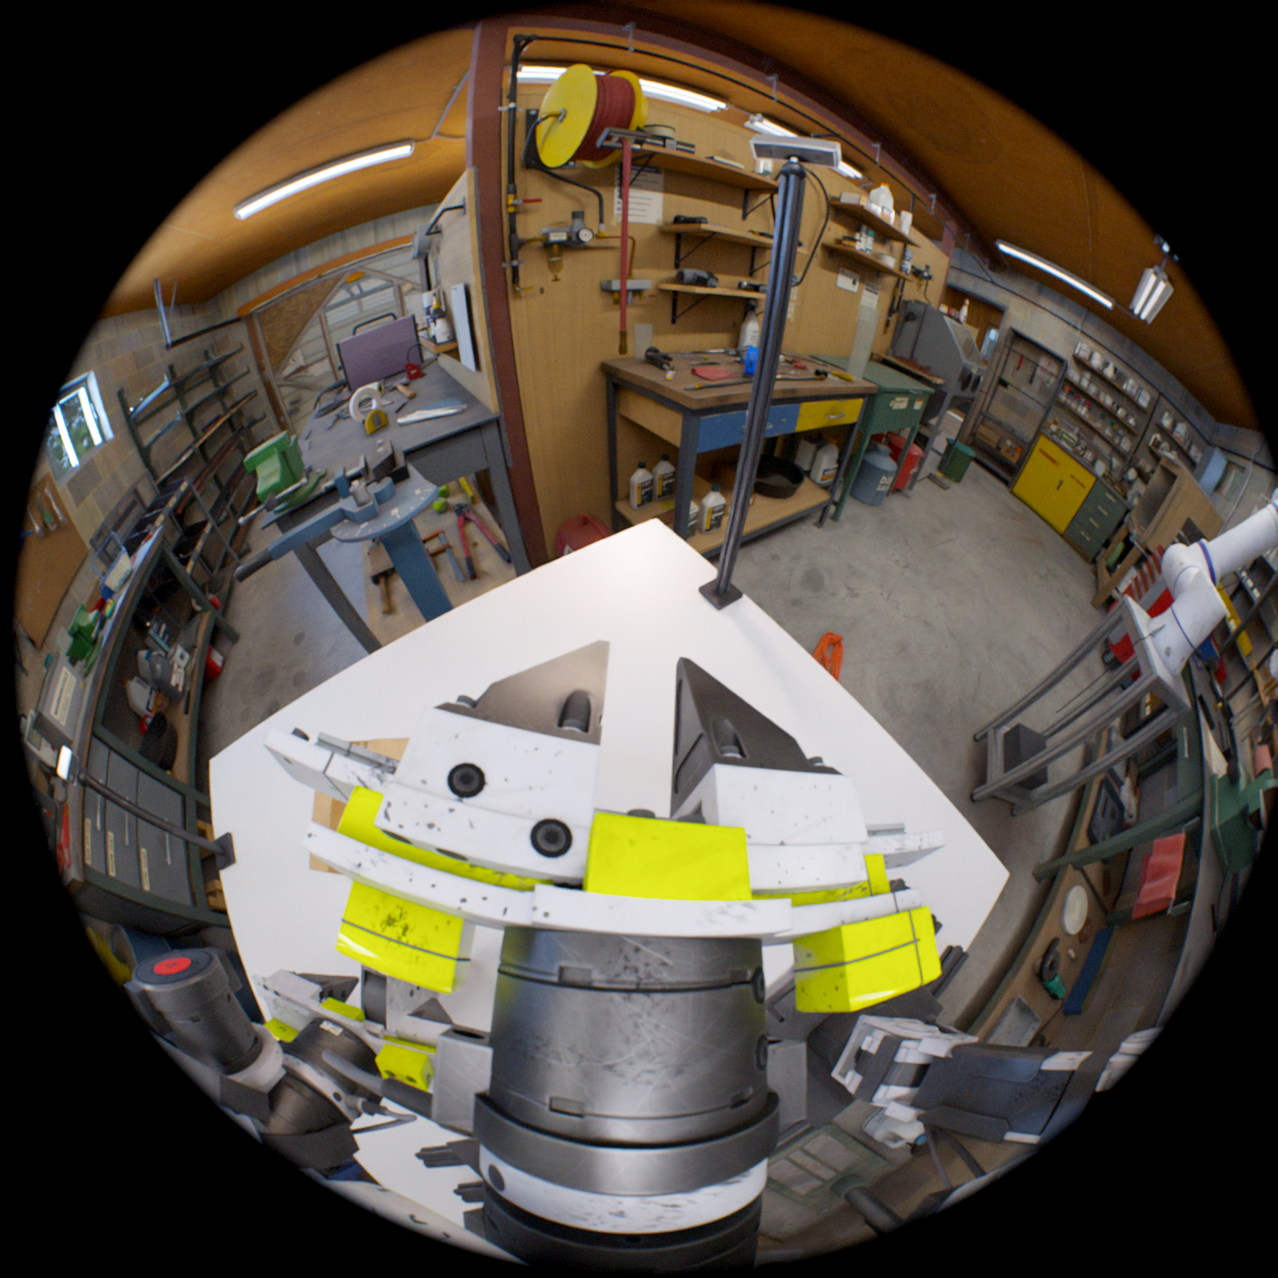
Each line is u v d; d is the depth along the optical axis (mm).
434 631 629
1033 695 977
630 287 1013
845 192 854
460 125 618
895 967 52
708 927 51
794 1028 260
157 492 903
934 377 1732
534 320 984
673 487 1786
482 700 90
